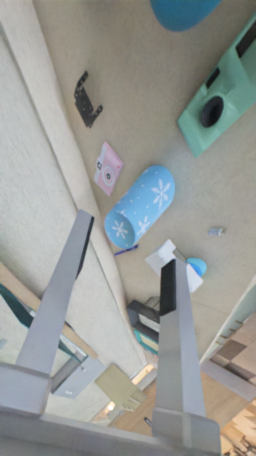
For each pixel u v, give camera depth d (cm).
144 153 31.3
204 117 20.5
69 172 42.2
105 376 138.4
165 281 7.9
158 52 21.3
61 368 98.8
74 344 45.0
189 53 19.8
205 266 40.1
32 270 53.9
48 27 27.2
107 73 26.4
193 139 22.7
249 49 15.5
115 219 34.7
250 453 590.7
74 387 105.6
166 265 8.2
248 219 27.8
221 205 29.0
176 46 20.1
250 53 15.6
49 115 34.4
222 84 17.9
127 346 138.3
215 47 18.4
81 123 35.4
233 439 616.0
